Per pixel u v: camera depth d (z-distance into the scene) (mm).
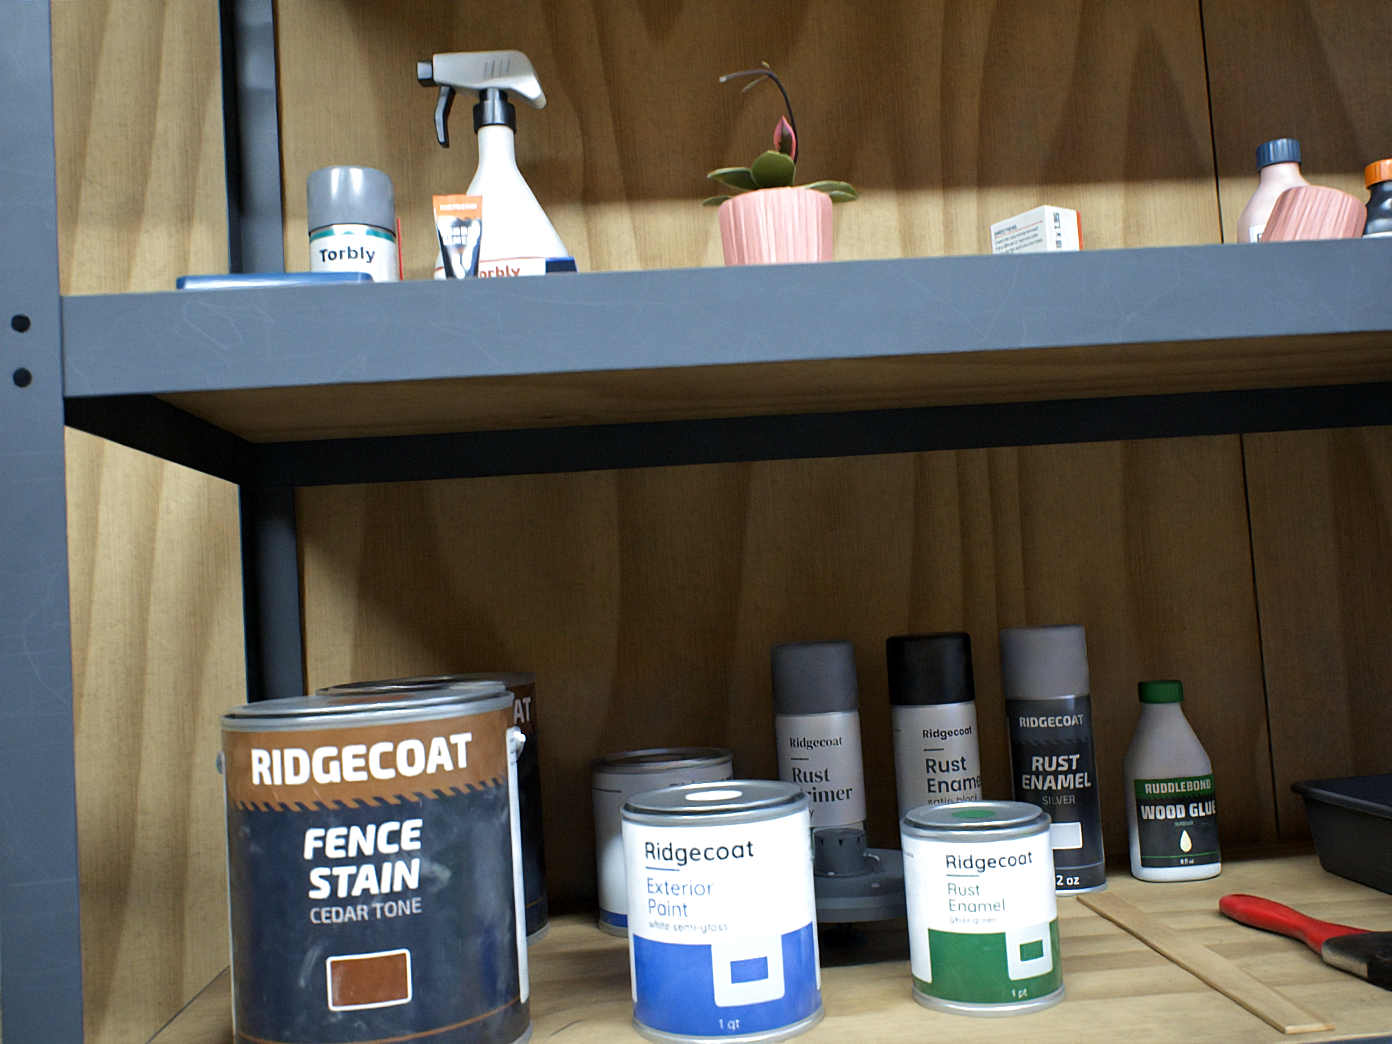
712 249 1105
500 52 985
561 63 1107
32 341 606
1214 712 1109
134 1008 1026
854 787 949
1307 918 797
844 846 841
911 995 741
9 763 592
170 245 1071
